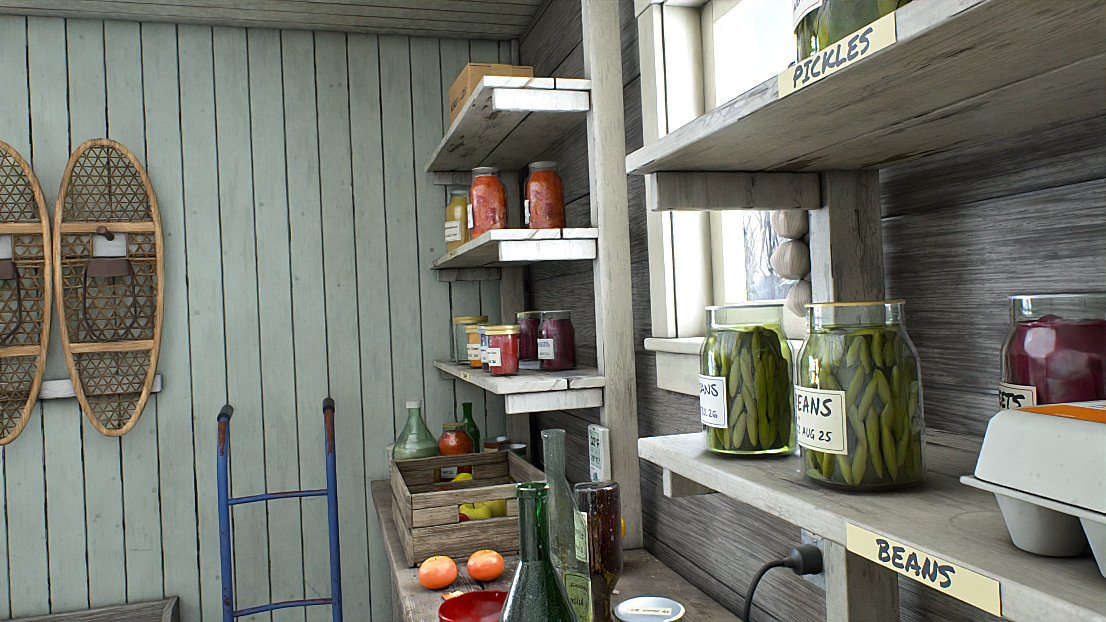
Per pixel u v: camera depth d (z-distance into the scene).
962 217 0.758
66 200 2.052
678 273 1.382
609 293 1.485
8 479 2.005
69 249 2.022
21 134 2.027
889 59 0.435
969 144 0.699
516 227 2.312
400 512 1.611
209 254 2.145
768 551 1.122
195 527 2.124
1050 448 0.363
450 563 1.325
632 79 1.540
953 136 0.660
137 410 2.039
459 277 2.273
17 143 2.024
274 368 2.186
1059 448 0.359
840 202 0.807
